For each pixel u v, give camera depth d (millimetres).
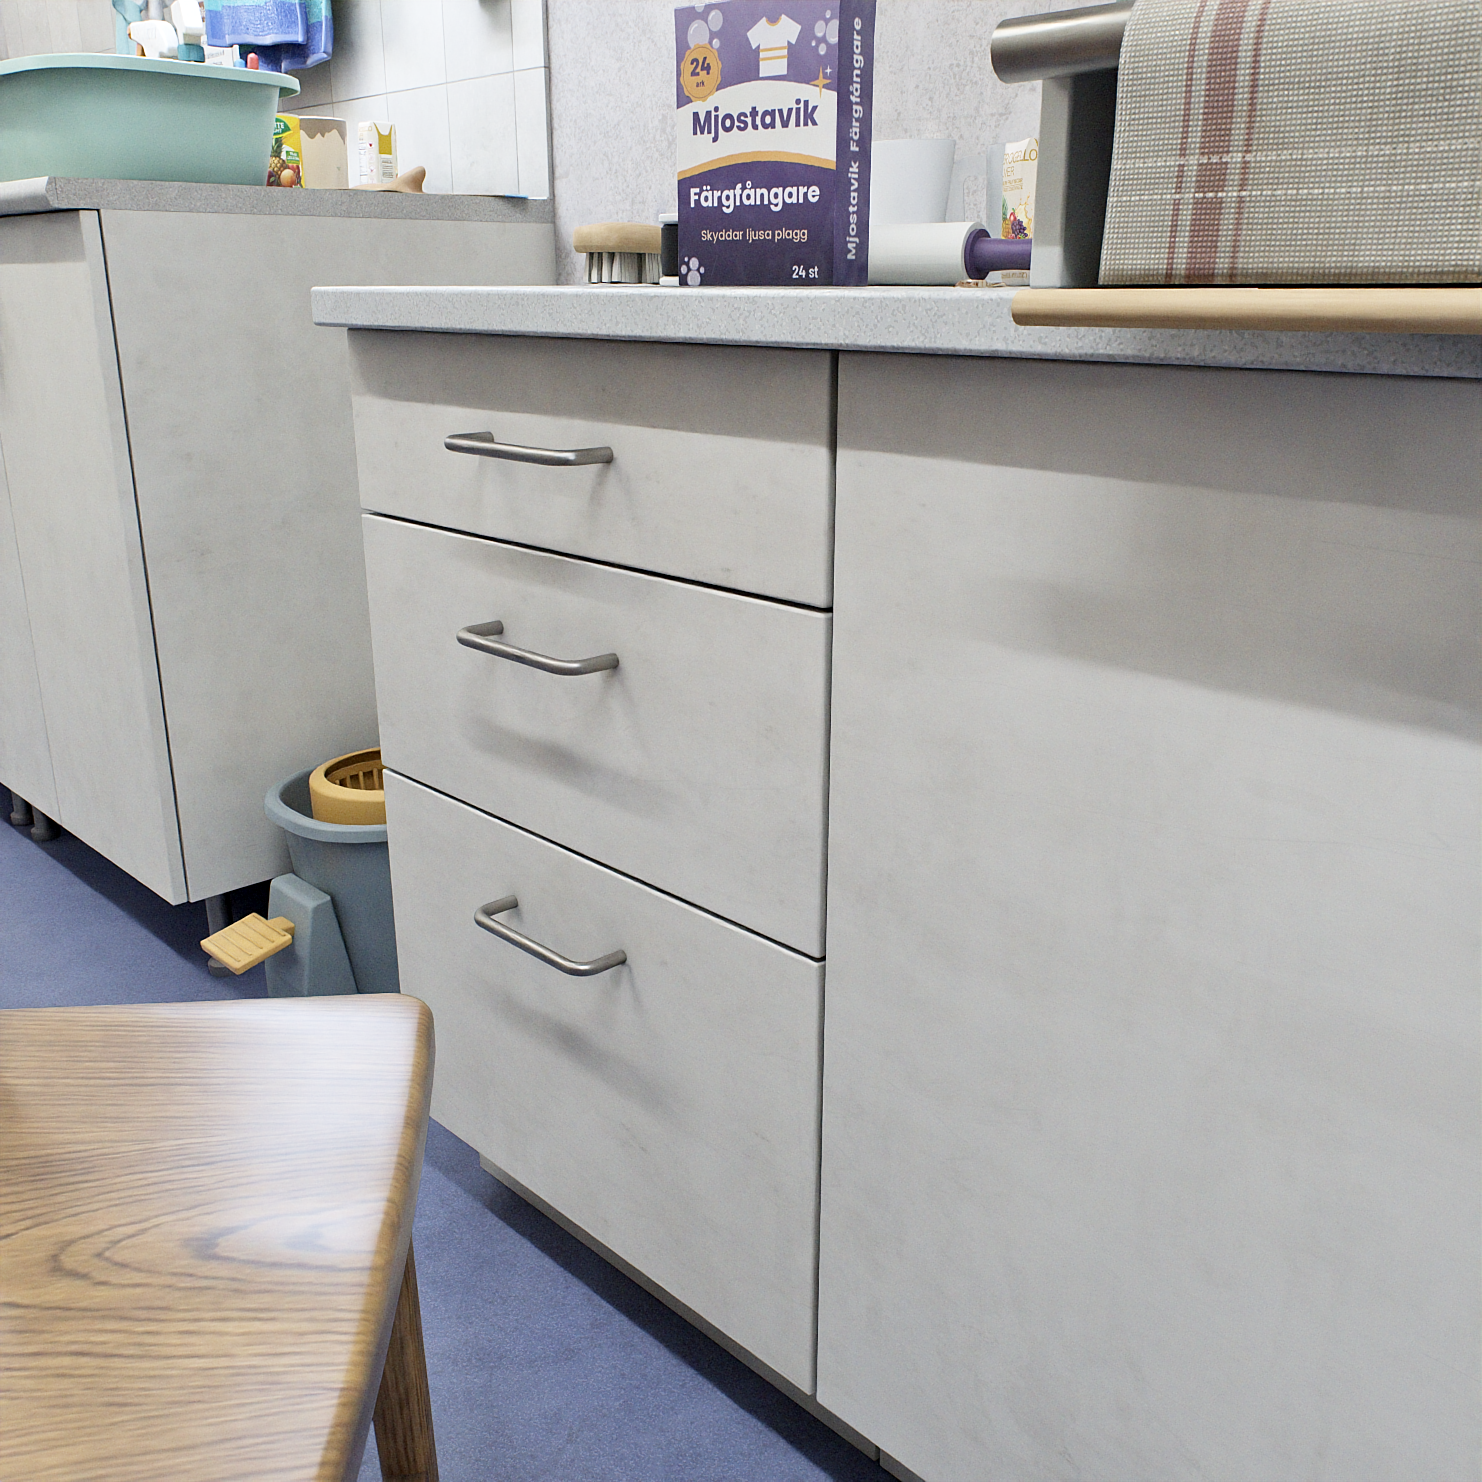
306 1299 533
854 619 760
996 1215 780
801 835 827
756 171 792
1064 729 678
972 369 671
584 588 926
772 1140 909
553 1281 1200
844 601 763
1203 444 596
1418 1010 582
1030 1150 751
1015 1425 804
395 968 1556
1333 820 590
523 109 1763
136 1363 505
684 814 902
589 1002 1028
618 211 1690
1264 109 485
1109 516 636
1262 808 612
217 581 1578
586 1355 1118
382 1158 620
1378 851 579
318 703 1699
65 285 1464
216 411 1535
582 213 1737
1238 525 593
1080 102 586
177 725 1583
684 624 862
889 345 672
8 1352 513
